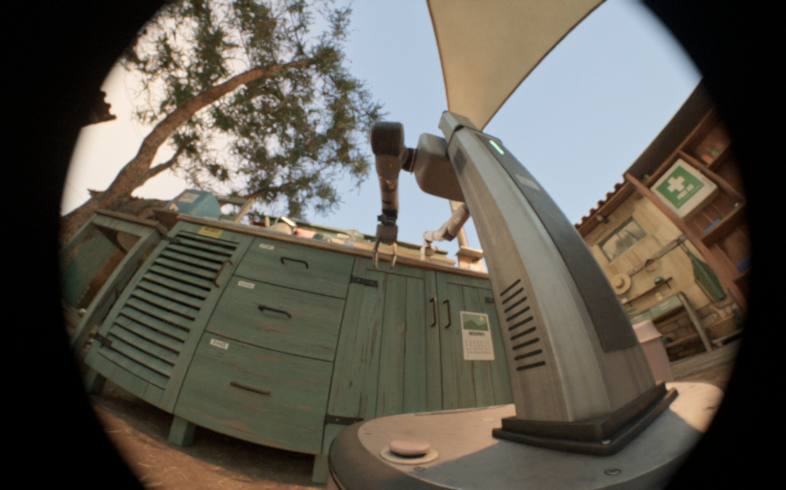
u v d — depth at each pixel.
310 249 0.774
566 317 0.135
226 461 0.297
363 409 0.487
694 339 1.129
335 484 0.091
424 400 0.546
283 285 0.645
